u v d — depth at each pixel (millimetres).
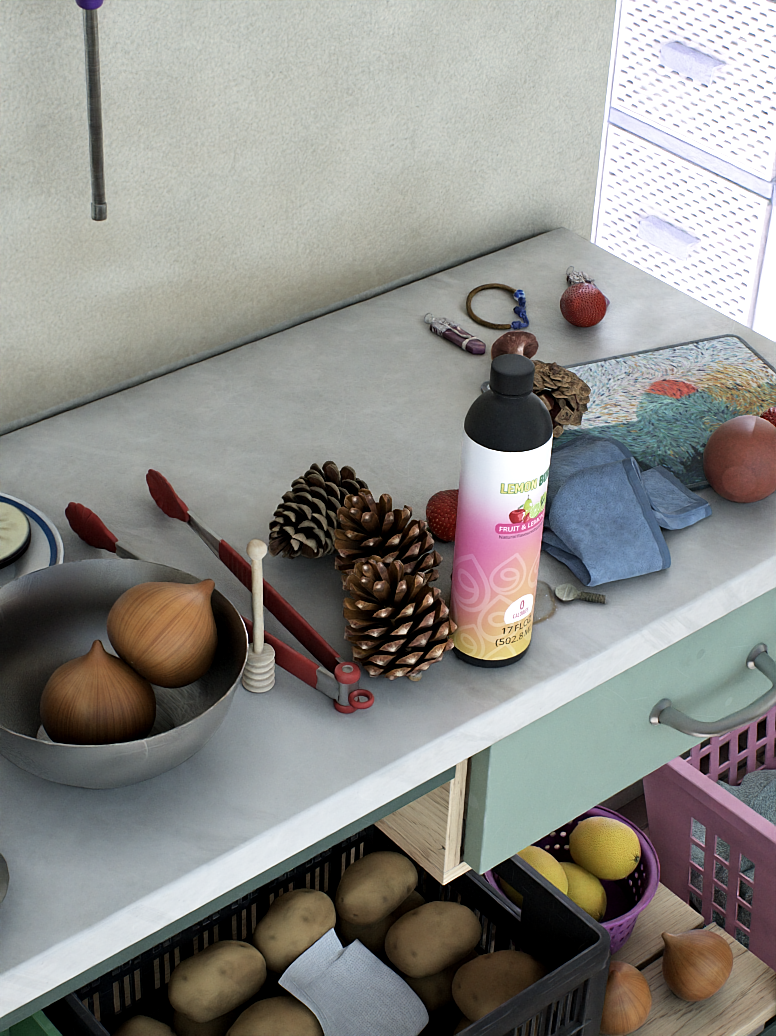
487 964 1691
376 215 1593
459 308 1608
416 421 1466
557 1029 1658
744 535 1362
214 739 1171
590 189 1756
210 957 1684
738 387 1516
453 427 1461
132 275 1455
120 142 1389
